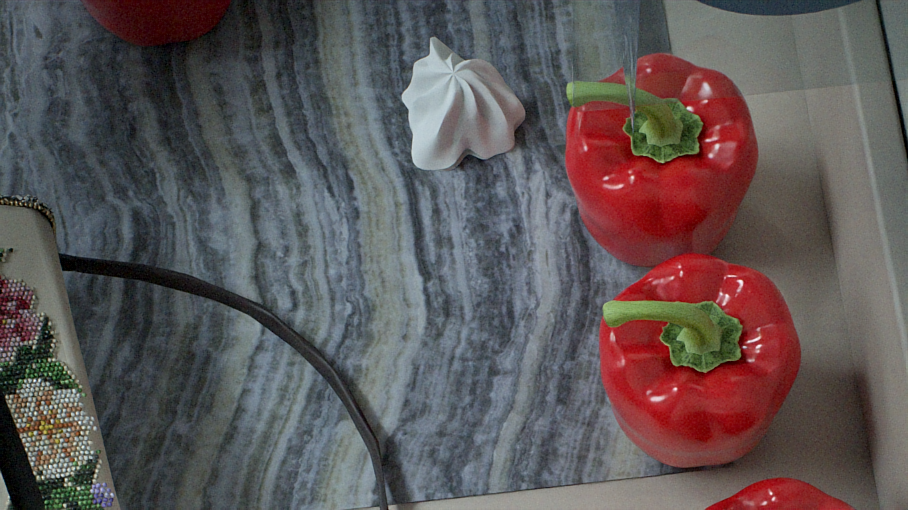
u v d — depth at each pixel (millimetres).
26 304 738
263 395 825
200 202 857
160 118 872
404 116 874
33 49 884
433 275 846
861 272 793
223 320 837
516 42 888
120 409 822
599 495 813
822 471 818
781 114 879
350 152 867
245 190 860
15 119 871
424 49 886
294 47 886
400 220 855
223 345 833
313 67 882
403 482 812
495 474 814
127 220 854
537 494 813
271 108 875
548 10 895
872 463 815
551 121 874
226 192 859
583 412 824
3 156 864
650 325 759
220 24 890
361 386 827
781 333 756
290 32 889
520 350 834
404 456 816
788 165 869
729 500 739
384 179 863
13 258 748
